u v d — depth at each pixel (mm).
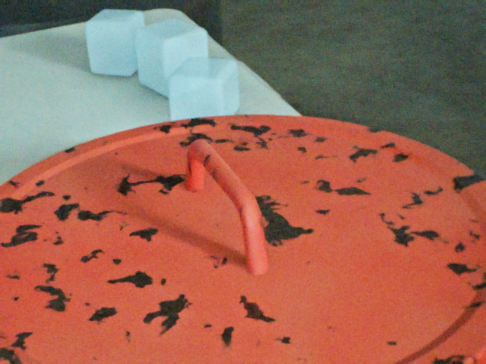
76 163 683
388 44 1994
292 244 550
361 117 1697
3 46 1168
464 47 1940
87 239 581
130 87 1016
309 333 484
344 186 610
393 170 628
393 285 513
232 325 494
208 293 518
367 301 503
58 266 560
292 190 607
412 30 2052
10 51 1150
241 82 1000
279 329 488
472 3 2167
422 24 2079
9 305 534
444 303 498
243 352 476
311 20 2167
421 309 495
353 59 1939
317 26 2129
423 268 526
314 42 2044
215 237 561
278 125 704
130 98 990
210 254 547
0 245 592
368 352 469
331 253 541
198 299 515
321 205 588
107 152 694
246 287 519
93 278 544
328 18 2169
